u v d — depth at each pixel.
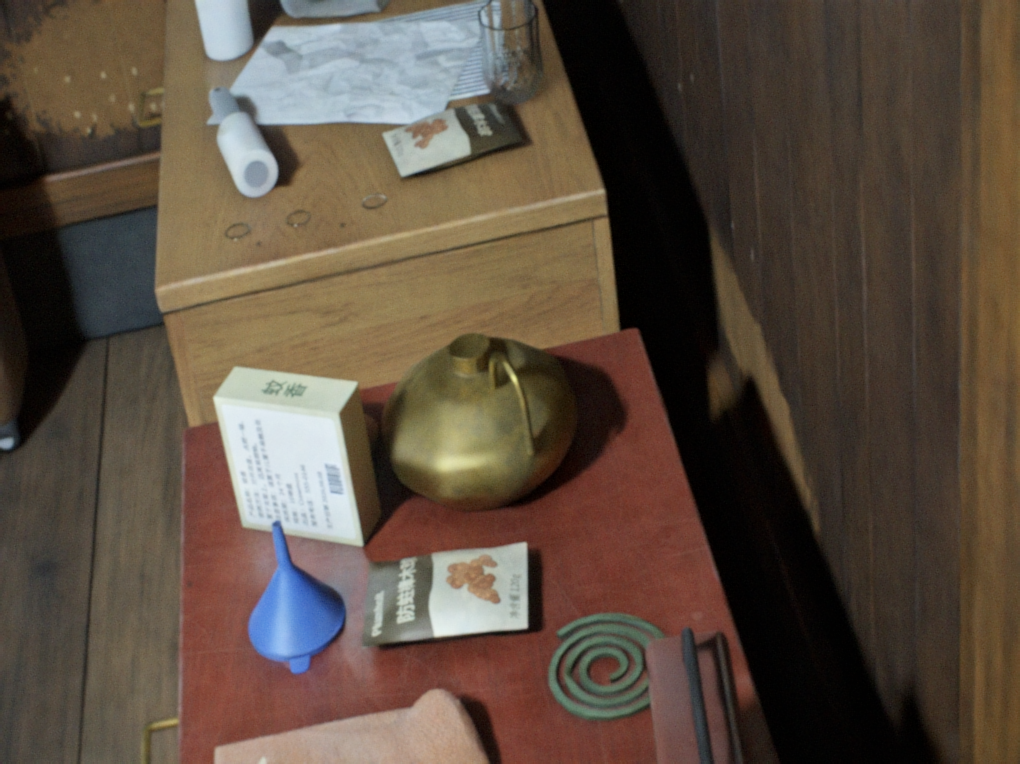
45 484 2.954
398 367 2.175
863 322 1.618
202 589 1.776
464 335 1.811
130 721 2.514
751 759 1.512
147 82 3.050
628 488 1.797
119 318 3.246
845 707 1.928
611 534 1.749
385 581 1.707
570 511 1.783
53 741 2.506
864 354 1.634
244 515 1.829
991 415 1.213
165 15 3.001
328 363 2.160
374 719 1.598
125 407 3.085
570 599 1.689
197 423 2.174
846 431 1.755
